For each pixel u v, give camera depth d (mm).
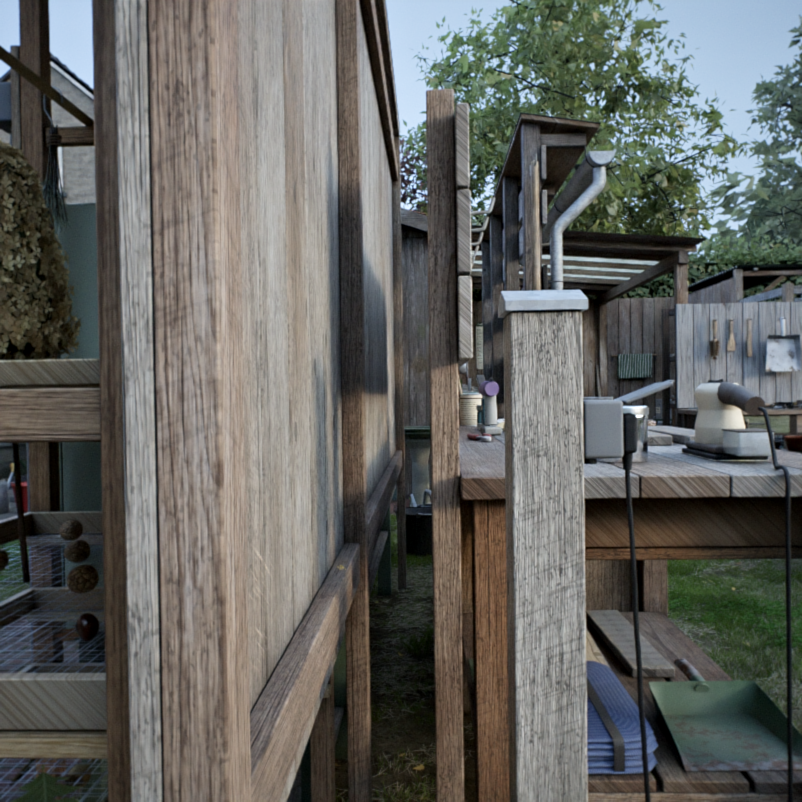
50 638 1441
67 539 1330
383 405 2758
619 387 9939
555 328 963
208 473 462
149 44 461
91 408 544
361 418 1446
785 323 5279
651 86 16645
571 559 967
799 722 2182
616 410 970
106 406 535
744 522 1292
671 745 1413
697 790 1283
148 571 465
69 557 1149
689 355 5309
